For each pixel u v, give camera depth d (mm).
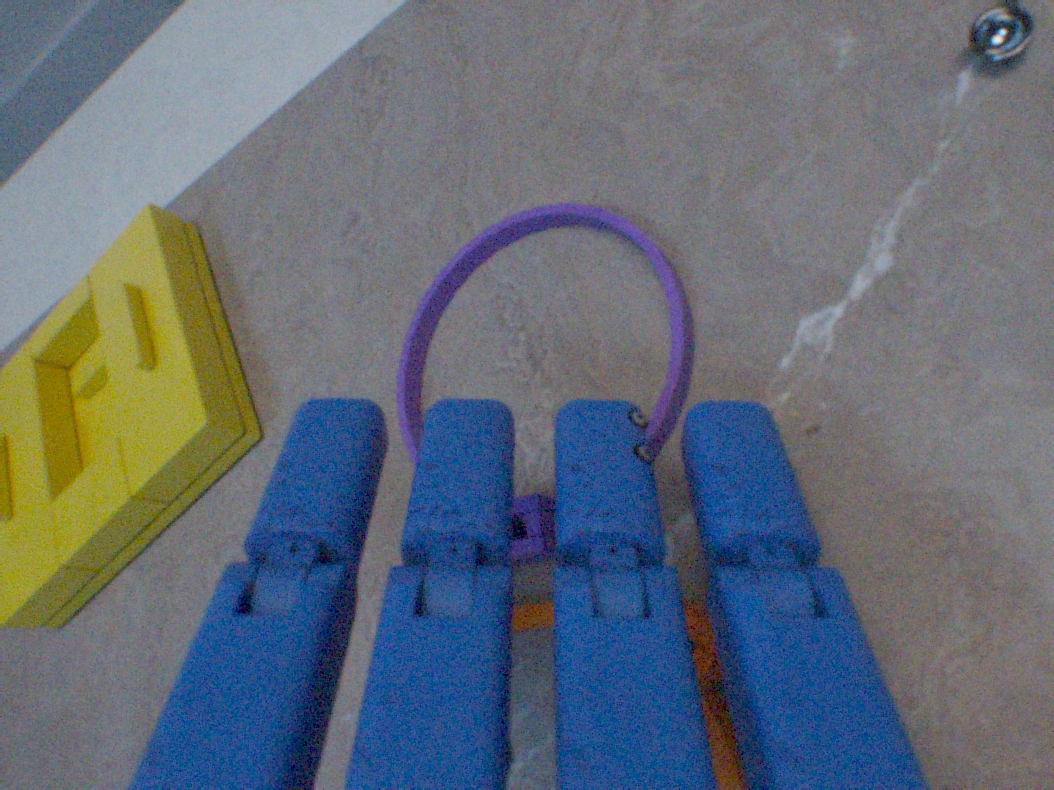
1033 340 118
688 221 156
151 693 202
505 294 175
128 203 282
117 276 231
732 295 147
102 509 203
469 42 205
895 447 125
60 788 212
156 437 199
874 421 127
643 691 77
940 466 121
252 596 89
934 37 139
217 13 286
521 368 168
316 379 201
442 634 82
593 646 81
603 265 164
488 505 99
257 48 264
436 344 182
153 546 218
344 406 115
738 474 104
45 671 230
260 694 76
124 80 313
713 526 100
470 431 111
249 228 235
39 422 234
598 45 181
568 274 168
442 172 197
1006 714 108
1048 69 127
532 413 163
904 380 127
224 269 236
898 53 142
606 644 82
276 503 99
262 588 90
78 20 891
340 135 224
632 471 105
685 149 161
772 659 80
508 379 169
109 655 216
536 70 189
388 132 213
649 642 82
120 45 932
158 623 208
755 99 155
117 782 200
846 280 136
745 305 145
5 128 977
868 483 125
